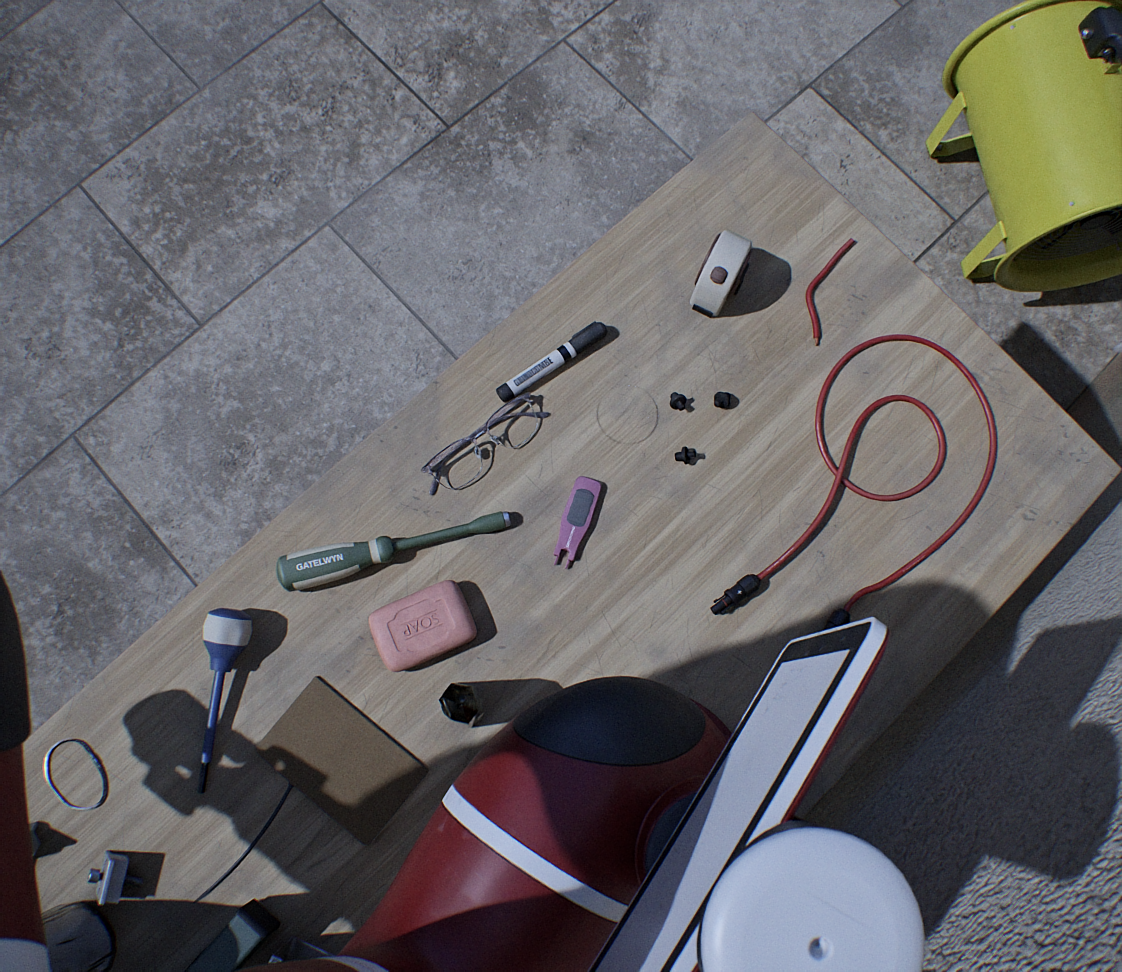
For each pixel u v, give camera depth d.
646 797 0.593
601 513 1.001
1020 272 1.790
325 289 1.835
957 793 0.812
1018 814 0.692
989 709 0.914
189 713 0.938
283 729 0.933
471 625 0.947
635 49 1.981
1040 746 0.756
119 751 0.927
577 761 0.586
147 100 1.908
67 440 1.749
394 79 1.941
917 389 1.047
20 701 0.308
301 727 0.935
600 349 1.040
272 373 1.794
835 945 0.347
